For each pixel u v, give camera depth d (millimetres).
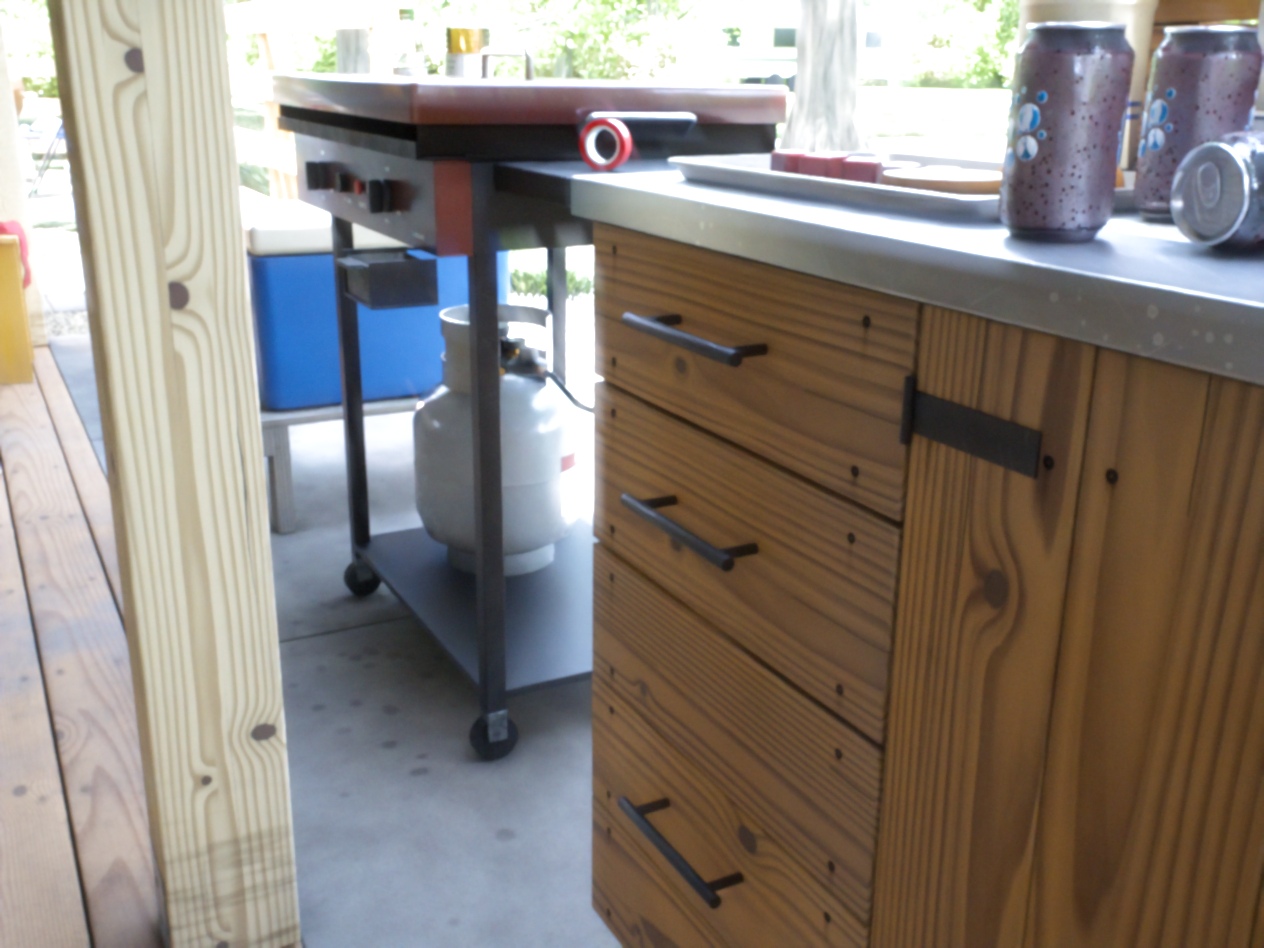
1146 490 649
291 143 6717
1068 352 682
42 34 11290
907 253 763
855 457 862
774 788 1016
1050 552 714
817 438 898
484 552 1776
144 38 1151
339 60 16124
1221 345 581
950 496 782
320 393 2733
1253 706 611
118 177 1172
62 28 1124
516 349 2156
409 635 2294
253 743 1393
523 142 1626
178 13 1158
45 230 7478
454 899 1576
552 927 1528
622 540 1203
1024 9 1255
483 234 1640
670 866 1206
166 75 1167
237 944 1453
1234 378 579
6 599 2429
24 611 2377
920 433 795
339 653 2221
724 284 980
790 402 922
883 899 903
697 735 1121
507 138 1614
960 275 725
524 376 2107
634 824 1162
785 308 912
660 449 1110
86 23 1126
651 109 1688
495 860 1653
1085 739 710
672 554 1117
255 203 2881
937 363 776
